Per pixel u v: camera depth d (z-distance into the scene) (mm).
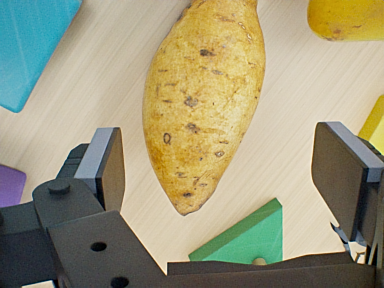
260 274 63
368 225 97
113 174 111
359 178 99
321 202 278
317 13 165
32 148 217
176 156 184
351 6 157
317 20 166
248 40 180
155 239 258
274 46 227
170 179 189
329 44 234
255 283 61
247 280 62
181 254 267
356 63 243
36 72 159
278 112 243
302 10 222
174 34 185
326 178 123
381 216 71
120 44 207
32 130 213
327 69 240
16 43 153
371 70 247
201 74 176
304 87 241
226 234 263
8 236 79
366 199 98
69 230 64
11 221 84
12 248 80
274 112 242
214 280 62
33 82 161
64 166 109
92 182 94
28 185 225
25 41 153
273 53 228
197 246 267
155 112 184
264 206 264
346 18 160
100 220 67
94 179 94
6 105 161
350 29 164
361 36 168
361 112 257
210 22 178
